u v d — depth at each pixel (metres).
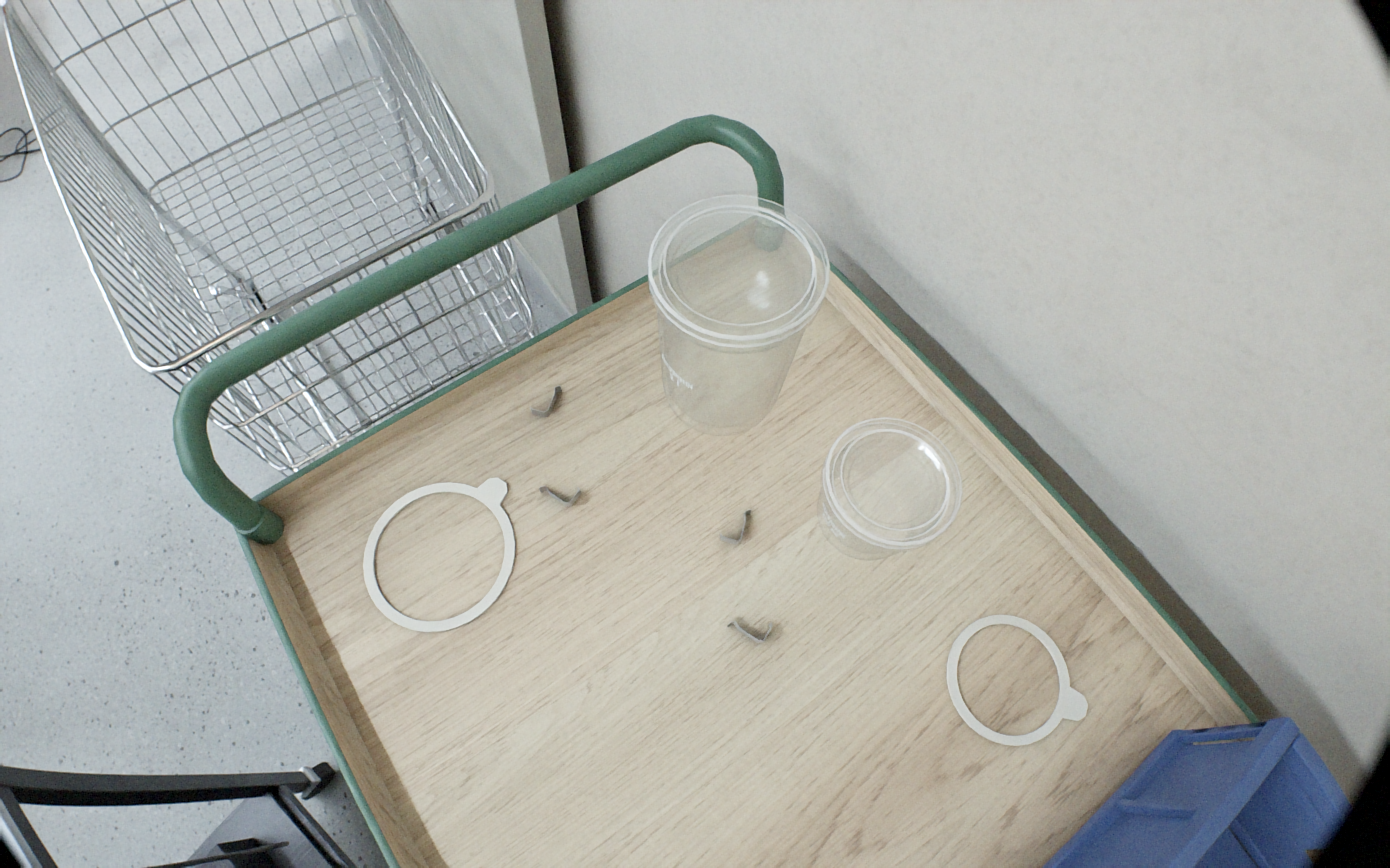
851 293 0.559
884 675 0.447
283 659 1.269
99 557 1.351
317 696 0.418
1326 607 0.391
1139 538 0.520
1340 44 0.244
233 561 1.355
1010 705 0.437
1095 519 0.555
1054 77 0.385
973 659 0.451
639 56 0.792
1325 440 0.347
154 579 1.334
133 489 1.423
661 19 0.710
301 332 0.456
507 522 0.491
